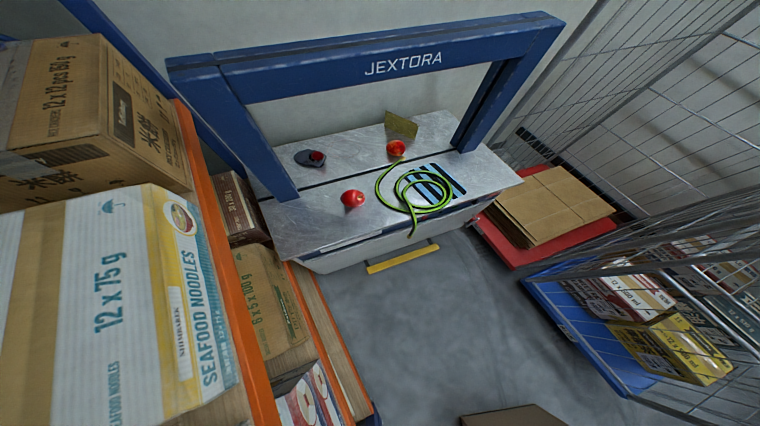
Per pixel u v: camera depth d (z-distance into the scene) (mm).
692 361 969
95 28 486
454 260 1551
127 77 481
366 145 1024
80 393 247
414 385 1201
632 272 796
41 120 339
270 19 664
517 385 1221
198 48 666
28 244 322
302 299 852
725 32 884
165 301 296
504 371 1250
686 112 1087
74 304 288
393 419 1130
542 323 1379
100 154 362
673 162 1200
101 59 427
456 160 1004
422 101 1198
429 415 1144
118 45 522
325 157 948
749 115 948
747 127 964
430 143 1049
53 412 238
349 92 988
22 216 345
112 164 384
